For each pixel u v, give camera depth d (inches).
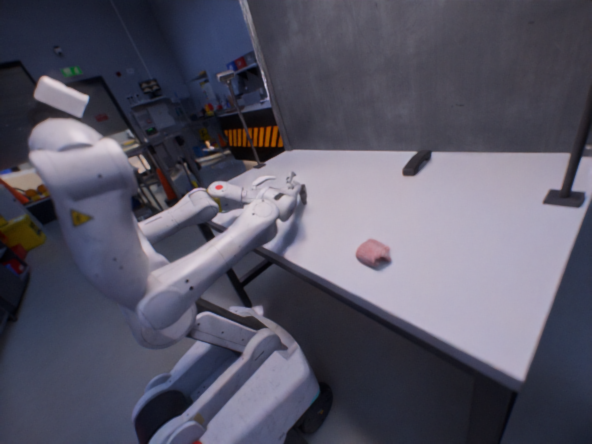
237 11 159.72
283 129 63.28
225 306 71.26
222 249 22.64
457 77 33.25
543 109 29.25
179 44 233.96
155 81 246.90
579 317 44.83
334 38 42.13
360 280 22.13
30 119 18.51
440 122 37.49
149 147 131.72
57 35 205.85
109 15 221.78
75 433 52.50
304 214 34.93
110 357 67.23
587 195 23.26
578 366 39.28
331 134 53.60
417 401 40.96
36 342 81.42
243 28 163.69
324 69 46.54
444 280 19.78
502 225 23.00
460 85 33.47
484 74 31.22
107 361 66.36
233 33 173.06
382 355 48.38
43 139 14.40
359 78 42.71
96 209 15.14
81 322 83.69
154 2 226.85
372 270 22.73
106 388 59.48
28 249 163.44
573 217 21.56
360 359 48.88
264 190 27.34
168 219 32.47
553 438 33.81
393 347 49.07
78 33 212.75
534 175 27.95
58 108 19.13
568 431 33.98
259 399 33.14
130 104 244.73
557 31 25.68
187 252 103.79
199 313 30.94
